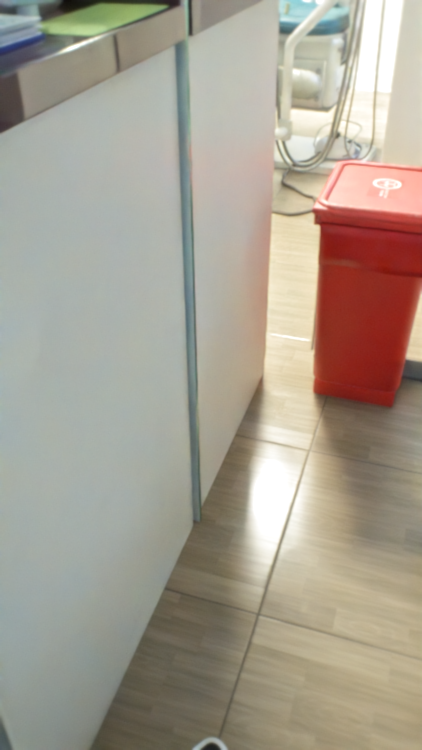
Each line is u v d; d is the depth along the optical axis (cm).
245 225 133.6
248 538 133.4
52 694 84.1
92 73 63.6
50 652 81.3
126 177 78.1
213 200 111.0
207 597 122.4
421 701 106.5
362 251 142.4
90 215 71.3
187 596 122.6
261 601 121.6
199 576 126.2
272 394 171.2
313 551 130.7
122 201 78.2
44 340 66.8
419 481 145.8
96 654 96.4
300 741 101.7
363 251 142.4
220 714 105.1
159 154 86.1
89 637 92.6
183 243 101.4
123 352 86.3
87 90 66.2
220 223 117.1
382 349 156.7
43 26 68.5
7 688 72.4
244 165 125.2
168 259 95.9
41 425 69.3
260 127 131.3
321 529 135.1
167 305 98.9
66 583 82.2
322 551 130.7
